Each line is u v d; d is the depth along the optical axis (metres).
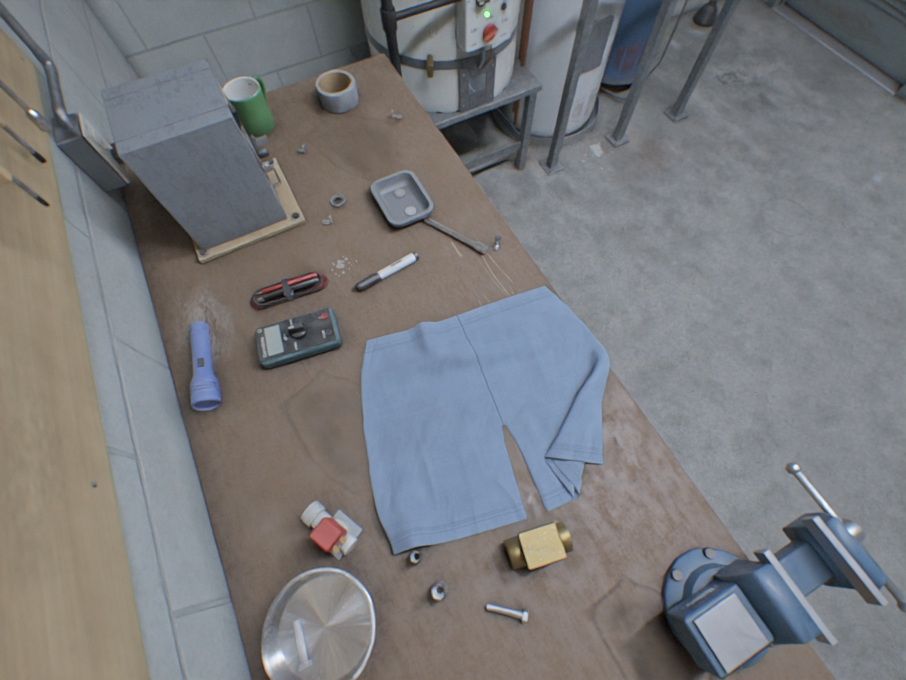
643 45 2.096
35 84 0.744
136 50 1.562
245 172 0.765
